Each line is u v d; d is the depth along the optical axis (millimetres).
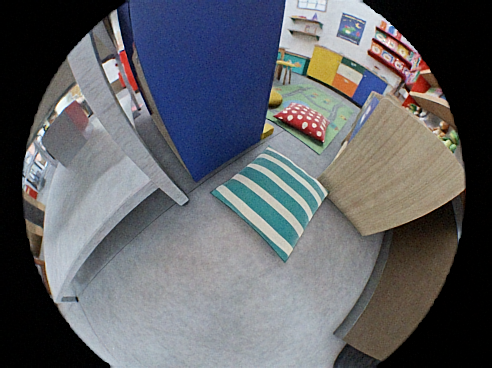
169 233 410
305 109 674
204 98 264
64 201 177
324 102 1069
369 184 299
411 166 136
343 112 1028
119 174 254
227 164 563
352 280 327
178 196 392
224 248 402
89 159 286
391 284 171
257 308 305
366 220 368
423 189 109
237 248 405
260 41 191
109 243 344
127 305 229
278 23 142
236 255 393
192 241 405
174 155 581
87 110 1120
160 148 605
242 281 352
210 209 464
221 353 193
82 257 141
